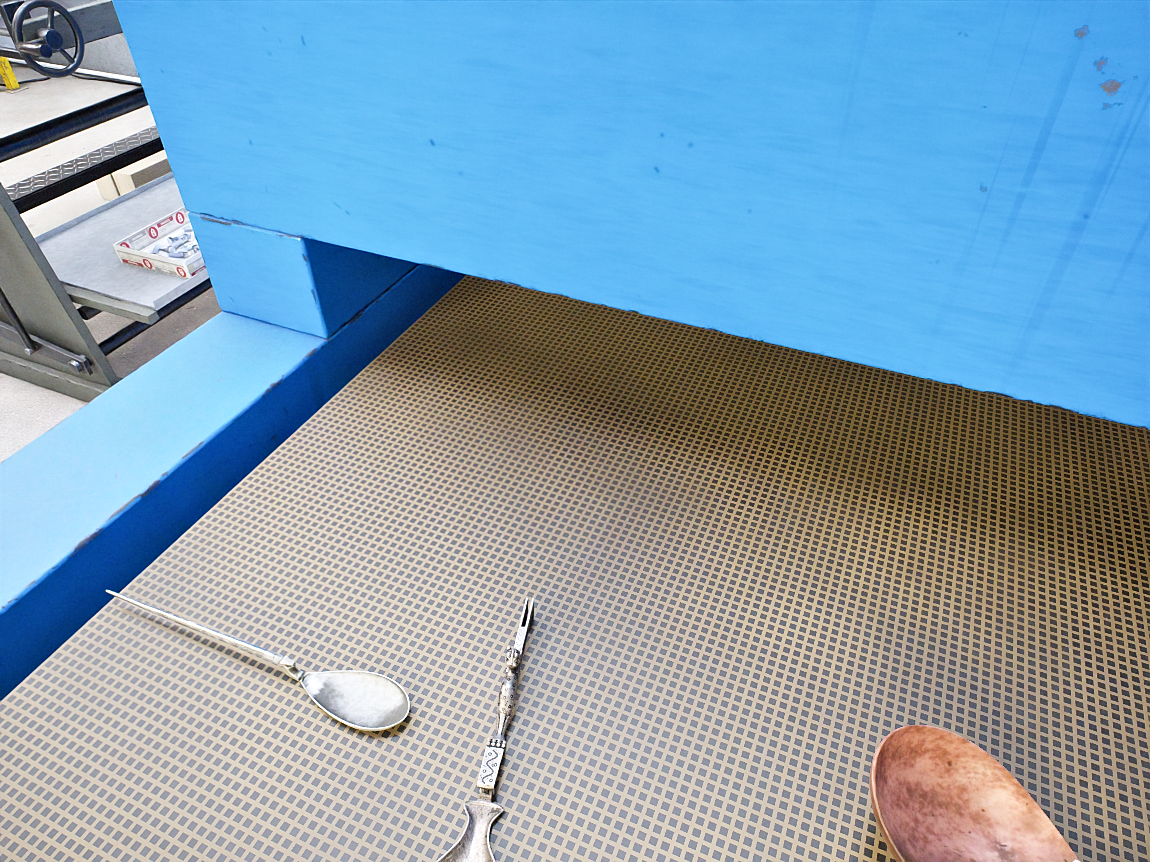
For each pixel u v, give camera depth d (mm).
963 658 377
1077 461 483
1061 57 289
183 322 2183
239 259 545
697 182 375
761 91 338
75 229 1961
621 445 496
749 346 579
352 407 526
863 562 423
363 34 400
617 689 365
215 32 437
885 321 379
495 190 425
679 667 374
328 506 456
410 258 480
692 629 390
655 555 427
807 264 378
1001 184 322
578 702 360
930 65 307
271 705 360
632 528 442
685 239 396
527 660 377
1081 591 408
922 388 540
